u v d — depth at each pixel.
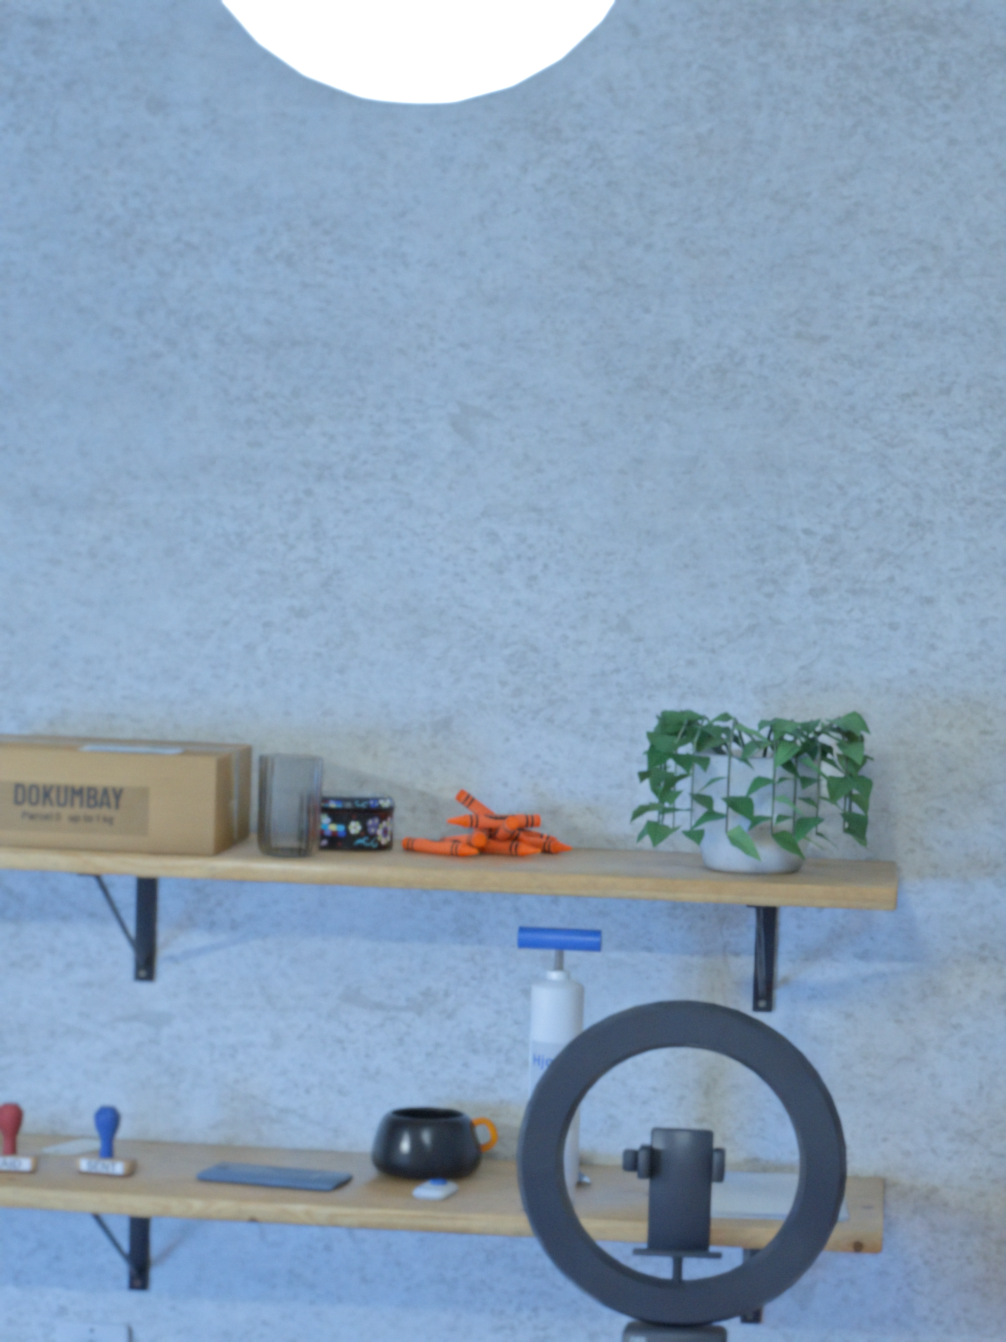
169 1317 3.542
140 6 3.479
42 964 3.525
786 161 3.487
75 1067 3.530
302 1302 3.541
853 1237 3.235
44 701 3.512
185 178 3.488
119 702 3.512
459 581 3.507
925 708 3.513
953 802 3.517
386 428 3.500
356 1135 3.533
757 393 3.498
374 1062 3.529
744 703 3.513
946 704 3.513
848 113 3.485
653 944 3.524
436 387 3.498
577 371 3.497
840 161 3.487
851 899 3.221
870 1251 3.236
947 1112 3.532
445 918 3.523
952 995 3.526
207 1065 3.530
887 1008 3.527
